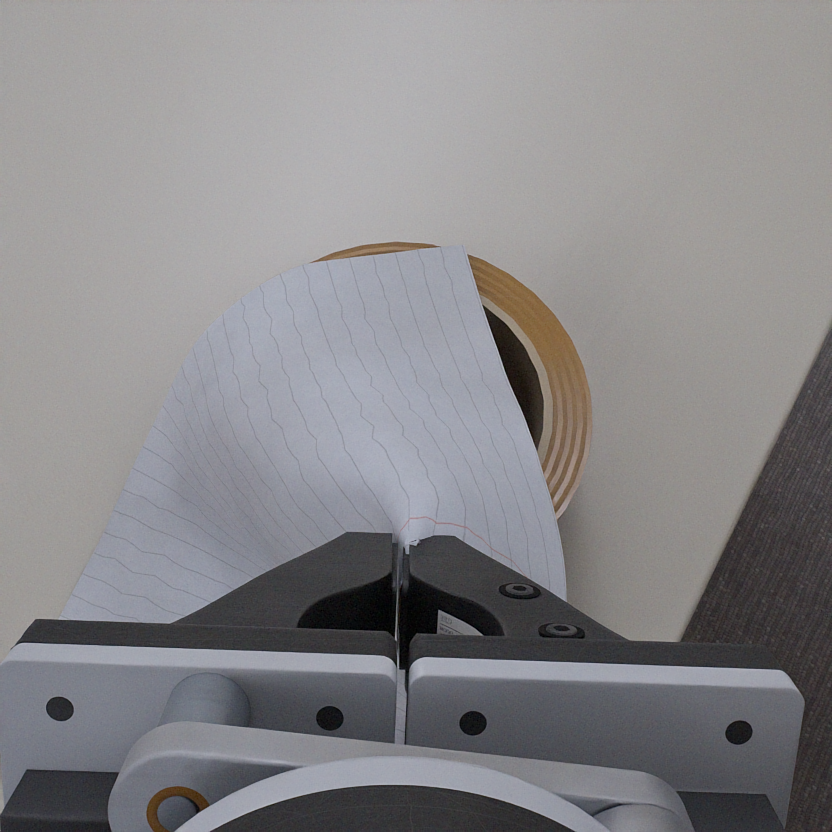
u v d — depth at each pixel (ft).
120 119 1.235
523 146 1.255
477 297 0.968
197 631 0.392
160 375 1.104
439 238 1.195
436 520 0.620
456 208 1.213
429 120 1.263
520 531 0.686
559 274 1.185
